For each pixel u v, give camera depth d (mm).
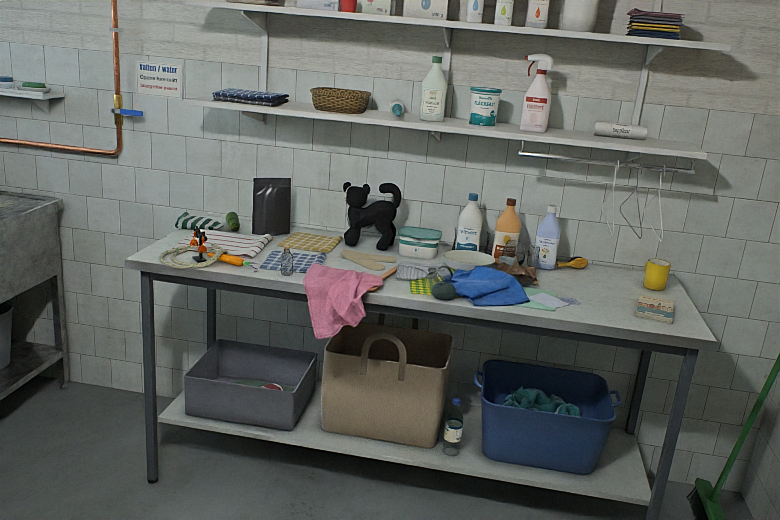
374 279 2321
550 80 2613
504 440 2599
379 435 2706
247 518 2574
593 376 2839
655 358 2859
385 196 2850
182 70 2838
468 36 2616
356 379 2643
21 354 3183
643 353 2800
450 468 2596
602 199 2706
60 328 3212
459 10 2595
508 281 2364
